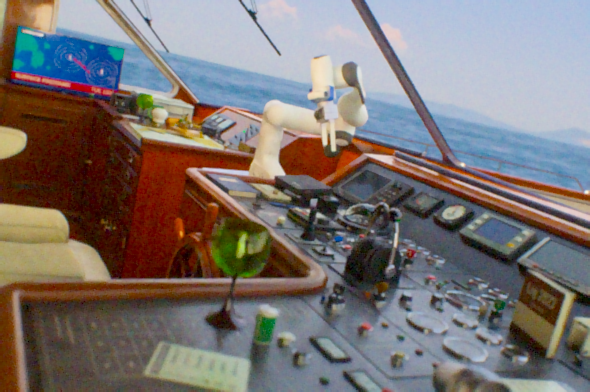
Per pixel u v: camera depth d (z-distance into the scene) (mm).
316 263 1495
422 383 1023
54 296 1011
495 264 1812
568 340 1379
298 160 3430
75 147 4267
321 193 2316
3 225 2079
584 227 1827
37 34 4153
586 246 1714
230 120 4133
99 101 4223
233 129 4000
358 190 2487
